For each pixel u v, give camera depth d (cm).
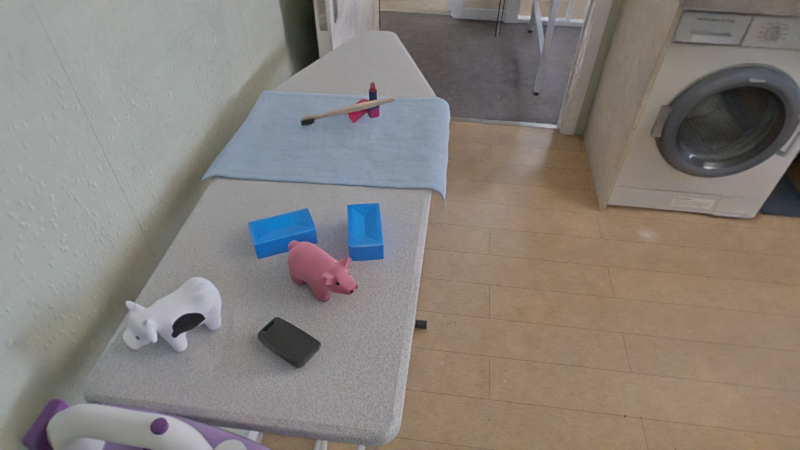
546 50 265.3
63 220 64.6
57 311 65.1
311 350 61.2
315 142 95.1
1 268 56.2
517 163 237.9
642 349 165.8
